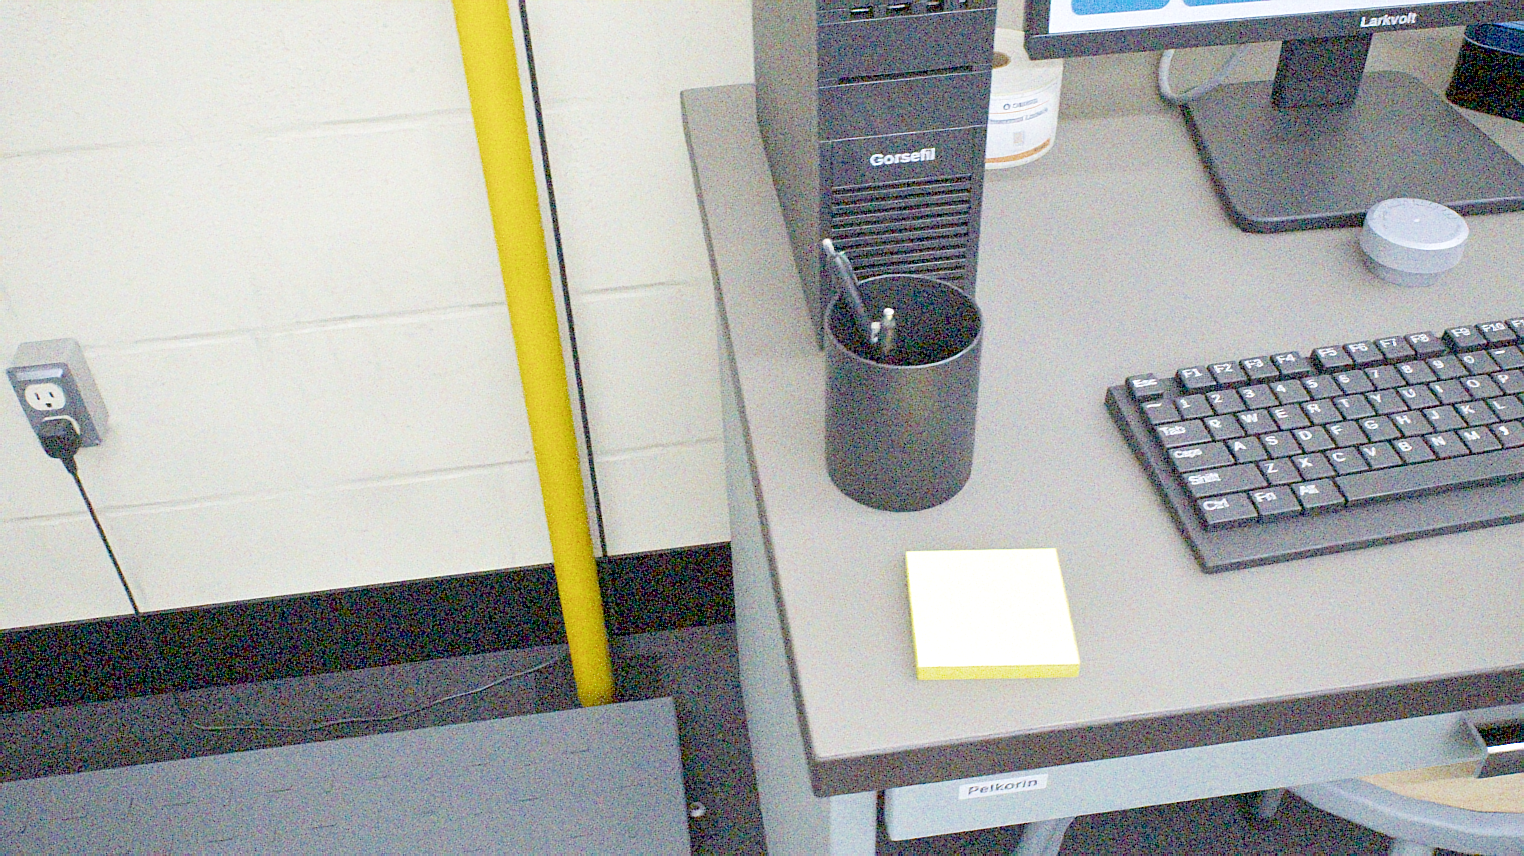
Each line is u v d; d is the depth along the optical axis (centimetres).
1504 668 68.0
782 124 93.2
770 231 99.0
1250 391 80.5
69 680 161.8
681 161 130.4
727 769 154.1
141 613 157.2
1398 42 116.7
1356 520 74.3
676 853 137.4
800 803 94.5
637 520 158.3
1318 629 70.1
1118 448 80.7
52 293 130.6
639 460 152.7
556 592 163.0
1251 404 79.8
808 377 86.6
